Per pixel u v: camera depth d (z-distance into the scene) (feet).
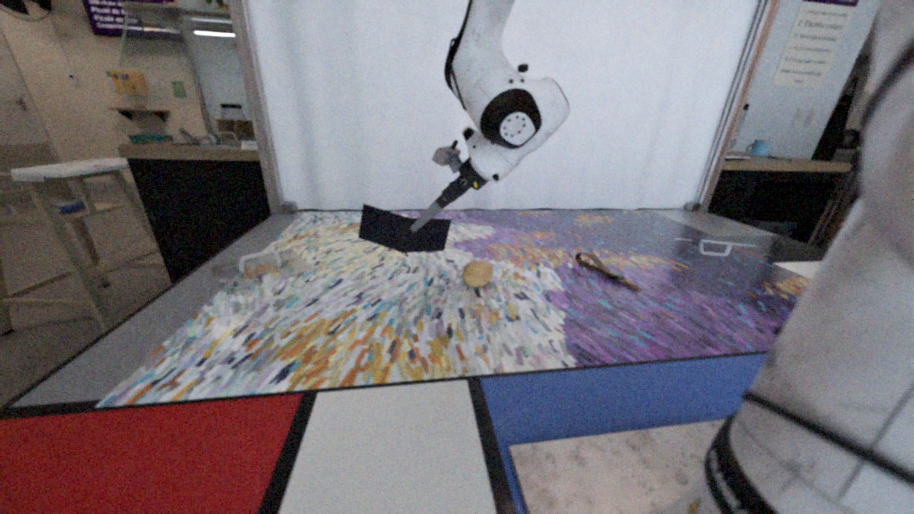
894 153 0.284
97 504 0.958
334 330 1.762
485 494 1.024
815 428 0.492
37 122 12.409
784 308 2.164
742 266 2.800
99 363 1.478
